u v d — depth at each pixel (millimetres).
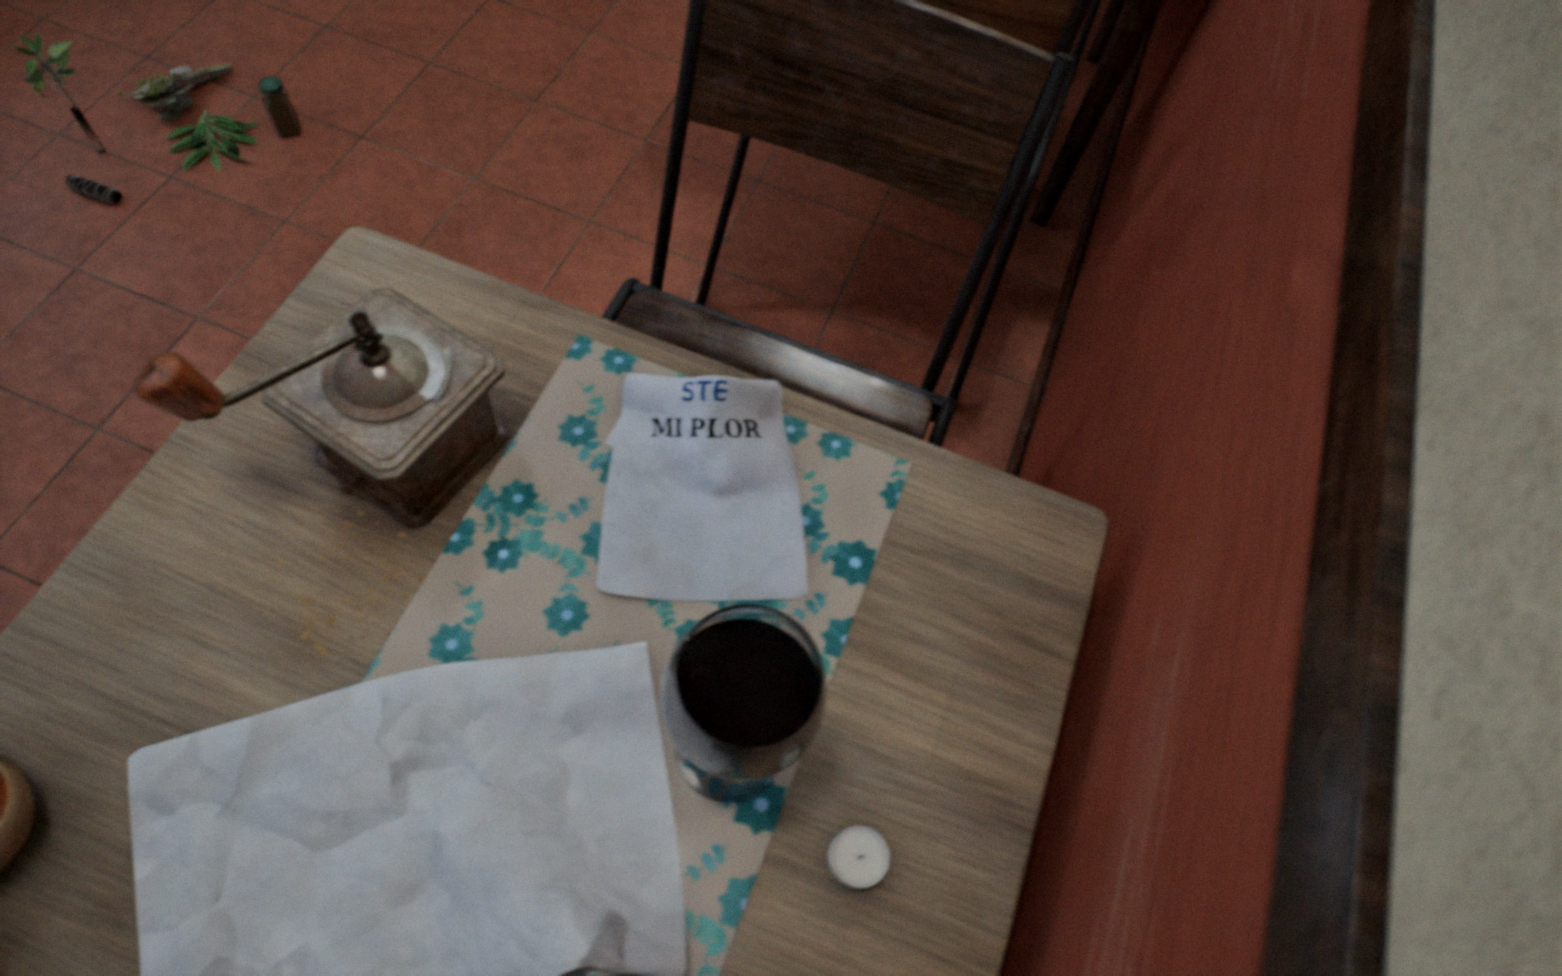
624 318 1179
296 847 593
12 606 1385
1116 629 755
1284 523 535
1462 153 496
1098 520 773
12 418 1528
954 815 650
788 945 601
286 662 653
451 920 583
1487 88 496
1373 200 549
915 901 621
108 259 1693
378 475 625
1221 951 427
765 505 746
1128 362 1085
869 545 740
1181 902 481
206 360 1615
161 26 1987
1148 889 522
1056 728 687
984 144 980
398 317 680
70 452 1510
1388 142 560
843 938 606
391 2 2094
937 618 718
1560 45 442
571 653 664
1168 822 531
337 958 568
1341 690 390
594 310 1748
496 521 718
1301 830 379
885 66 969
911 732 675
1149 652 664
